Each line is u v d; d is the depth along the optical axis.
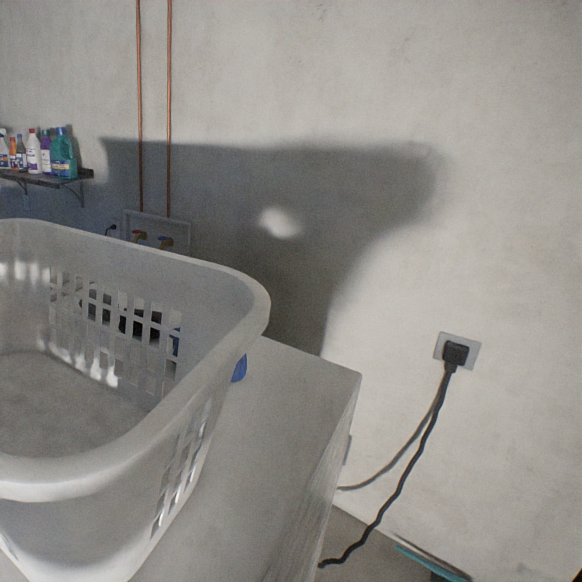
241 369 0.717
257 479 0.525
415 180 1.279
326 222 1.508
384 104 1.276
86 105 2.187
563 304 1.123
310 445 0.575
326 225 1.511
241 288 0.489
